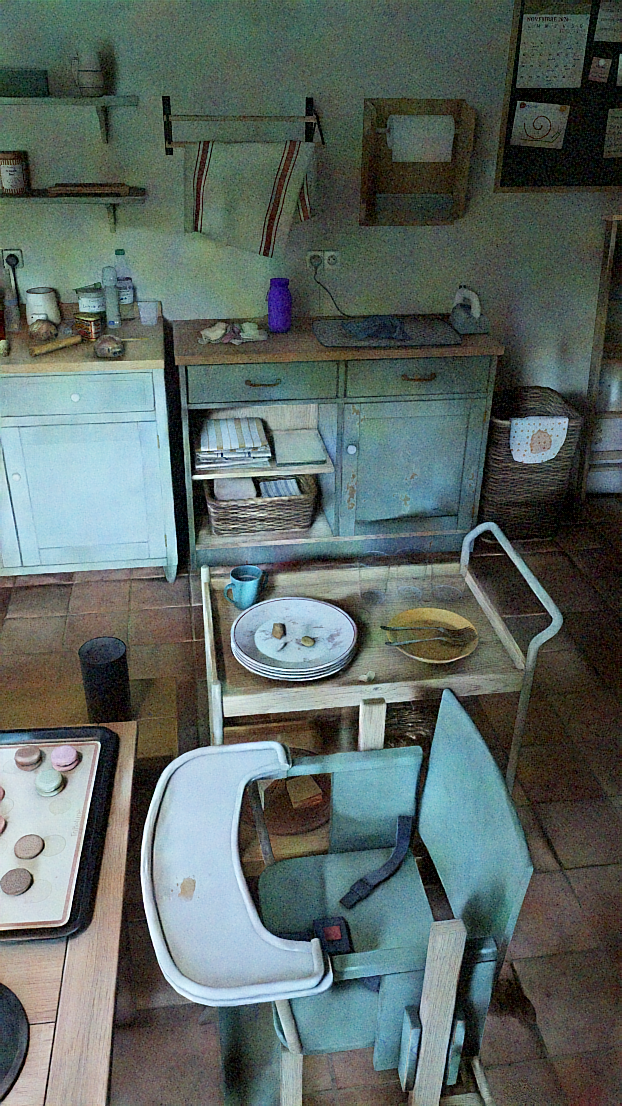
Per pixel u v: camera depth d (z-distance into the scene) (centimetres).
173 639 303.0
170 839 126.8
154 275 331.6
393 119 304.3
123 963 170.8
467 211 337.4
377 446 329.6
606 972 194.3
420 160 311.2
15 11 283.9
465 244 343.7
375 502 341.5
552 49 312.7
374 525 345.9
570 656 297.6
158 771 182.0
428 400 323.1
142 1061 175.7
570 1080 173.6
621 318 369.2
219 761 141.0
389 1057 121.3
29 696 203.9
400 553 356.6
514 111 321.2
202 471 329.4
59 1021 105.8
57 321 318.7
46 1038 103.9
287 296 318.0
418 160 311.1
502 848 117.7
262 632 174.6
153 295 335.3
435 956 106.4
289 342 314.2
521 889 110.1
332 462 337.6
